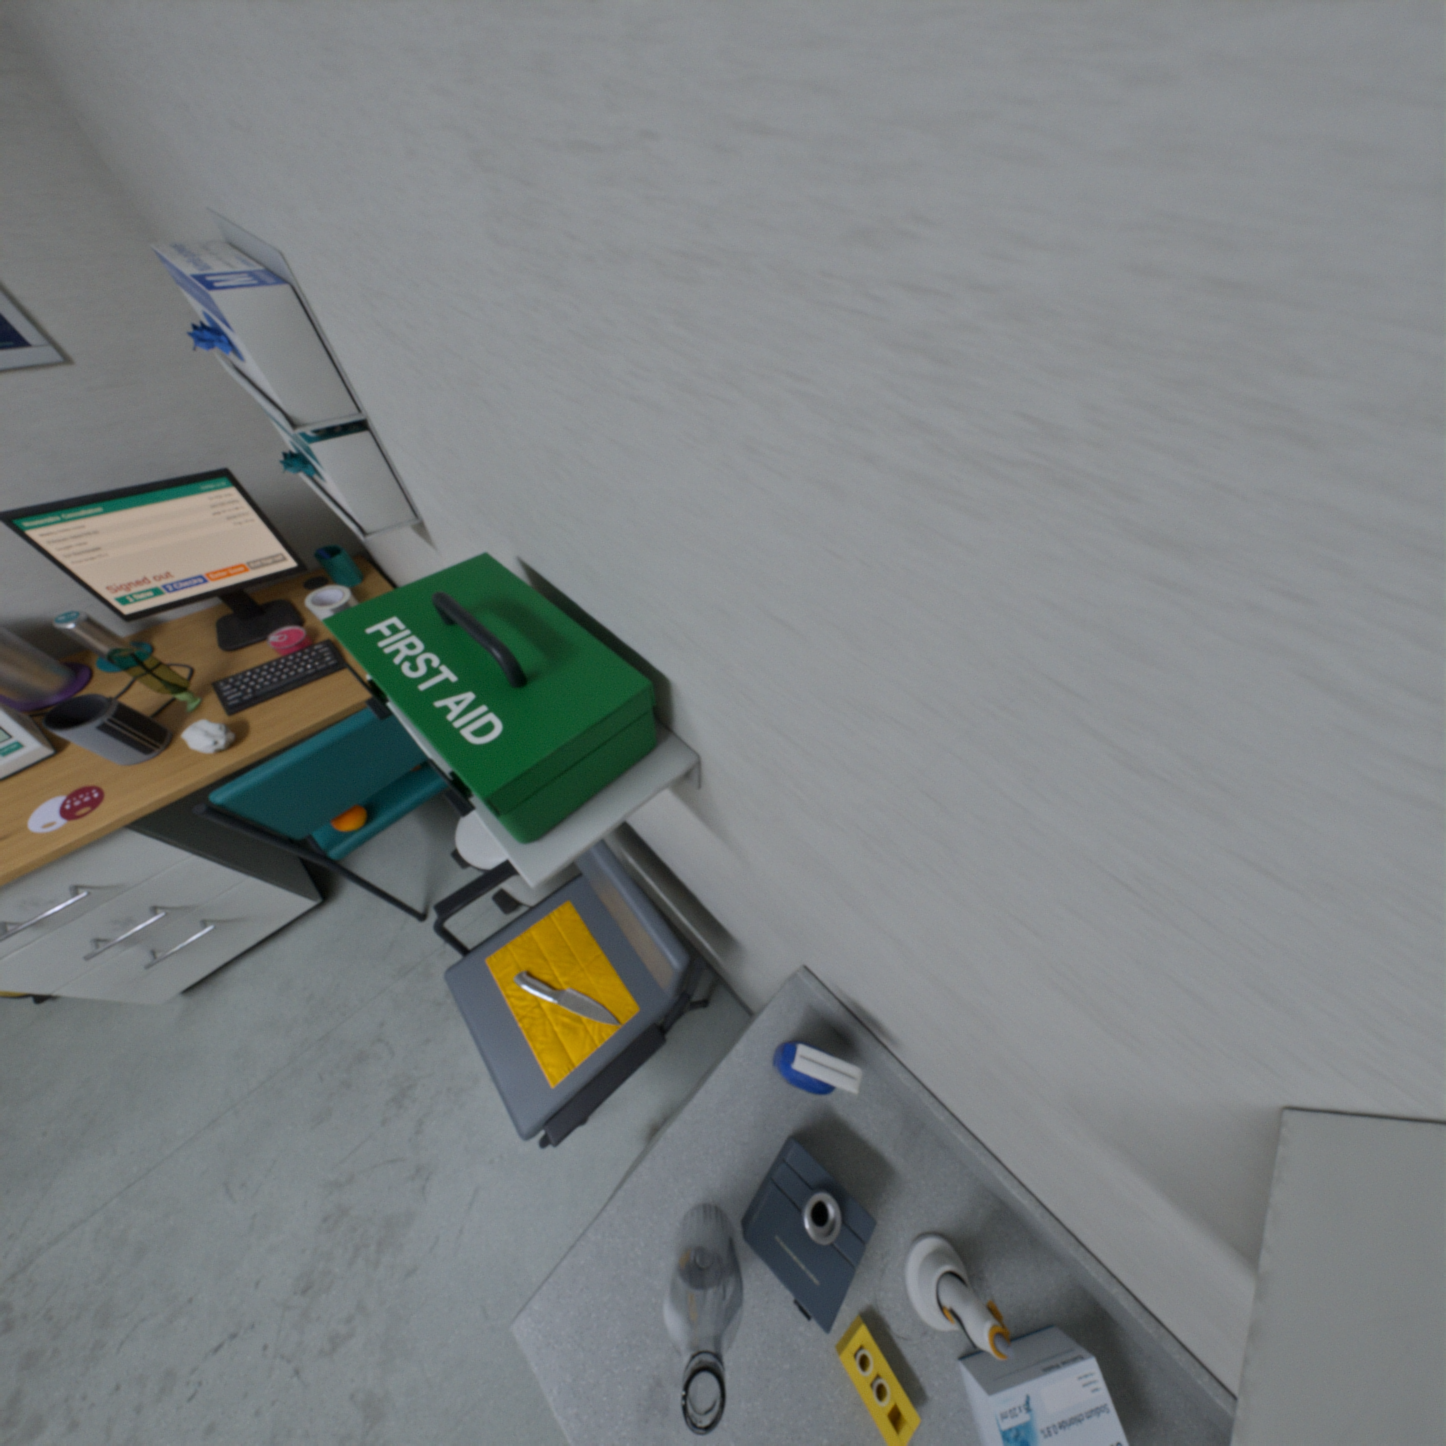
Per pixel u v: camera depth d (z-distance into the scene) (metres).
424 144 0.247
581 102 0.175
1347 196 0.086
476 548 0.616
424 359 0.397
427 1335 1.060
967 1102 0.522
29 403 0.953
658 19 0.144
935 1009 0.434
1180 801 0.170
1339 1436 0.140
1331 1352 0.153
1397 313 0.089
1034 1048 0.347
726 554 0.267
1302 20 0.080
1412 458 0.097
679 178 0.166
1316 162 0.086
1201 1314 0.412
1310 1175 0.189
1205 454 0.116
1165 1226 0.365
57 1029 1.324
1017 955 0.295
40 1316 1.034
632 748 0.440
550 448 0.336
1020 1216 0.575
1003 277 0.123
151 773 1.019
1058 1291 0.560
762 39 0.130
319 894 1.569
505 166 0.218
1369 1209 0.169
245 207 0.486
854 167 0.132
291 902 1.427
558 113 0.184
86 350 0.963
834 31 0.119
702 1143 0.613
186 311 1.020
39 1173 1.159
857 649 0.239
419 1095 1.302
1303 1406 0.150
